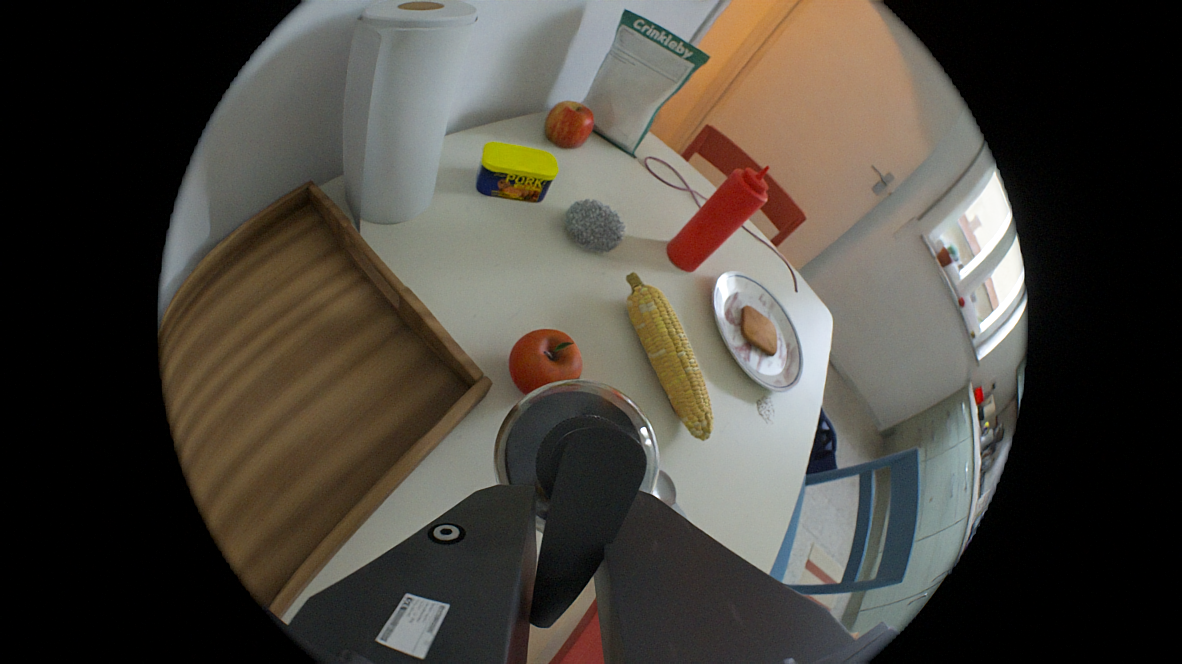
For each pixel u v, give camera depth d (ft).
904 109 3.066
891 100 3.145
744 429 1.337
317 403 0.725
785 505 1.240
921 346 5.137
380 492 0.643
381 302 0.937
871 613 2.937
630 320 1.349
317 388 0.742
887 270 5.049
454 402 0.906
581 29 1.484
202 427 0.472
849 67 3.288
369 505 0.617
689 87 5.485
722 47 4.647
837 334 6.398
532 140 1.667
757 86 4.443
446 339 0.867
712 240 1.458
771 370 1.560
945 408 4.874
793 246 5.749
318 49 0.582
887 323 5.512
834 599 3.791
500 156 1.253
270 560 0.440
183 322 0.519
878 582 1.366
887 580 1.305
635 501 0.270
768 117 4.677
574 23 1.404
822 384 1.765
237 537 0.397
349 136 0.788
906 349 5.423
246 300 0.710
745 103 4.745
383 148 0.820
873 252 5.089
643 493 0.284
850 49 3.051
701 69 5.135
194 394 0.487
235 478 0.492
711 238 1.451
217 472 0.453
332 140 0.968
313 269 0.870
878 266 5.143
